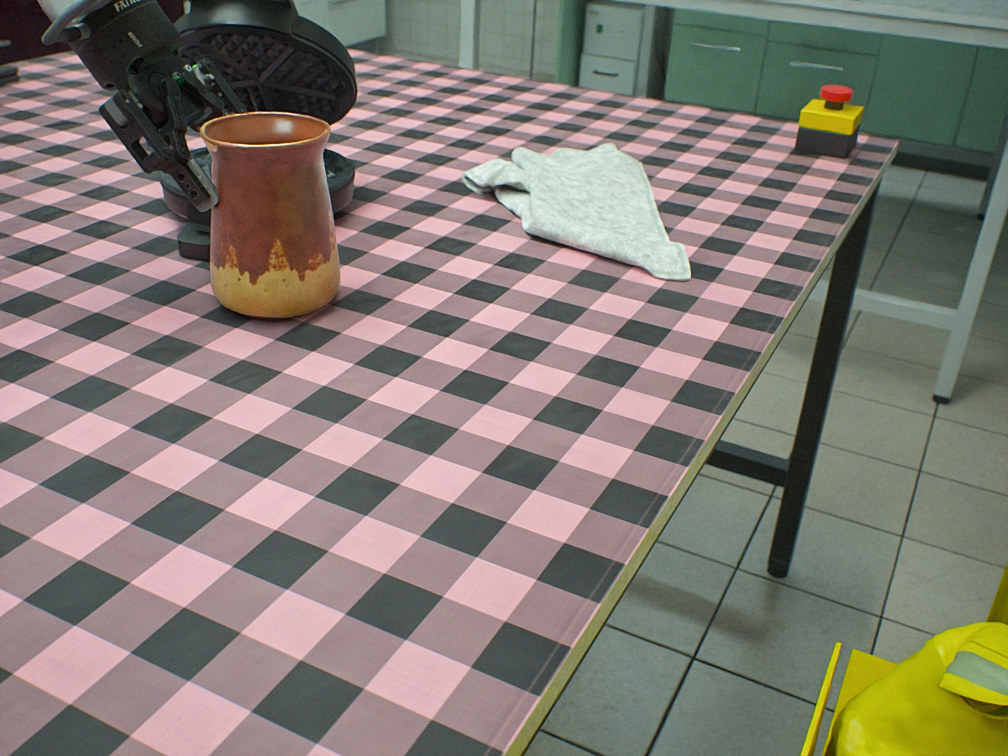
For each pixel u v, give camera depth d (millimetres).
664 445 698
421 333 828
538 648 524
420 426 705
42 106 1360
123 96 748
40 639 514
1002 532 1896
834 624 1658
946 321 2223
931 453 2124
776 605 1692
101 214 1027
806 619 1666
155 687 490
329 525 605
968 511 1950
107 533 589
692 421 727
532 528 611
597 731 1444
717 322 871
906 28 2014
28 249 942
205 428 691
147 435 680
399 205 1088
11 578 552
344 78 1015
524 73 4992
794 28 3835
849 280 1475
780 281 955
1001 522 1923
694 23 3997
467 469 662
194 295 872
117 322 822
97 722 470
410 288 904
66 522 596
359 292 892
